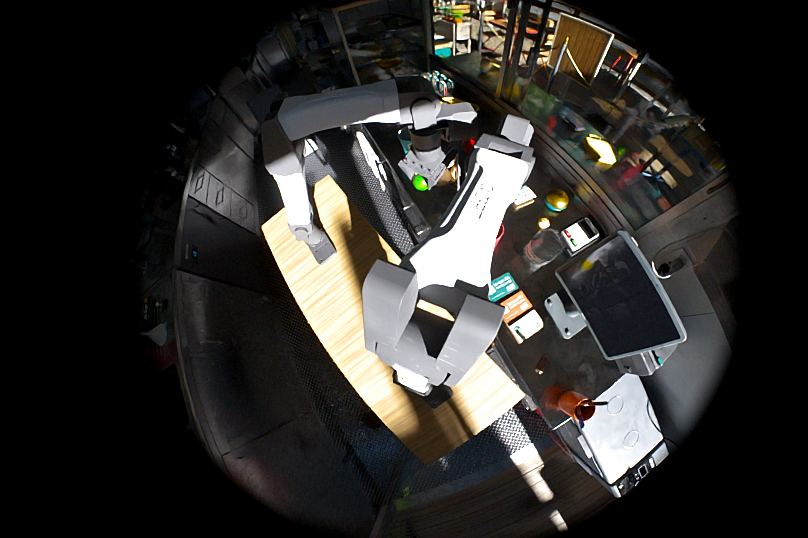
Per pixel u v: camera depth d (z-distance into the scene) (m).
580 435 0.570
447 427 0.467
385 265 0.140
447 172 0.729
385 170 1.317
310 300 0.583
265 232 0.666
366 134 1.001
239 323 1.019
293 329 1.476
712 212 0.267
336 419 1.262
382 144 0.793
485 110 0.792
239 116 1.815
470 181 0.193
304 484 0.712
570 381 0.505
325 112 0.252
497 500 1.019
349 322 0.561
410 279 0.136
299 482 0.699
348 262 0.614
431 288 0.157
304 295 0.588
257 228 1.735
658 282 0.285
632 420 0.544
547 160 0.679
